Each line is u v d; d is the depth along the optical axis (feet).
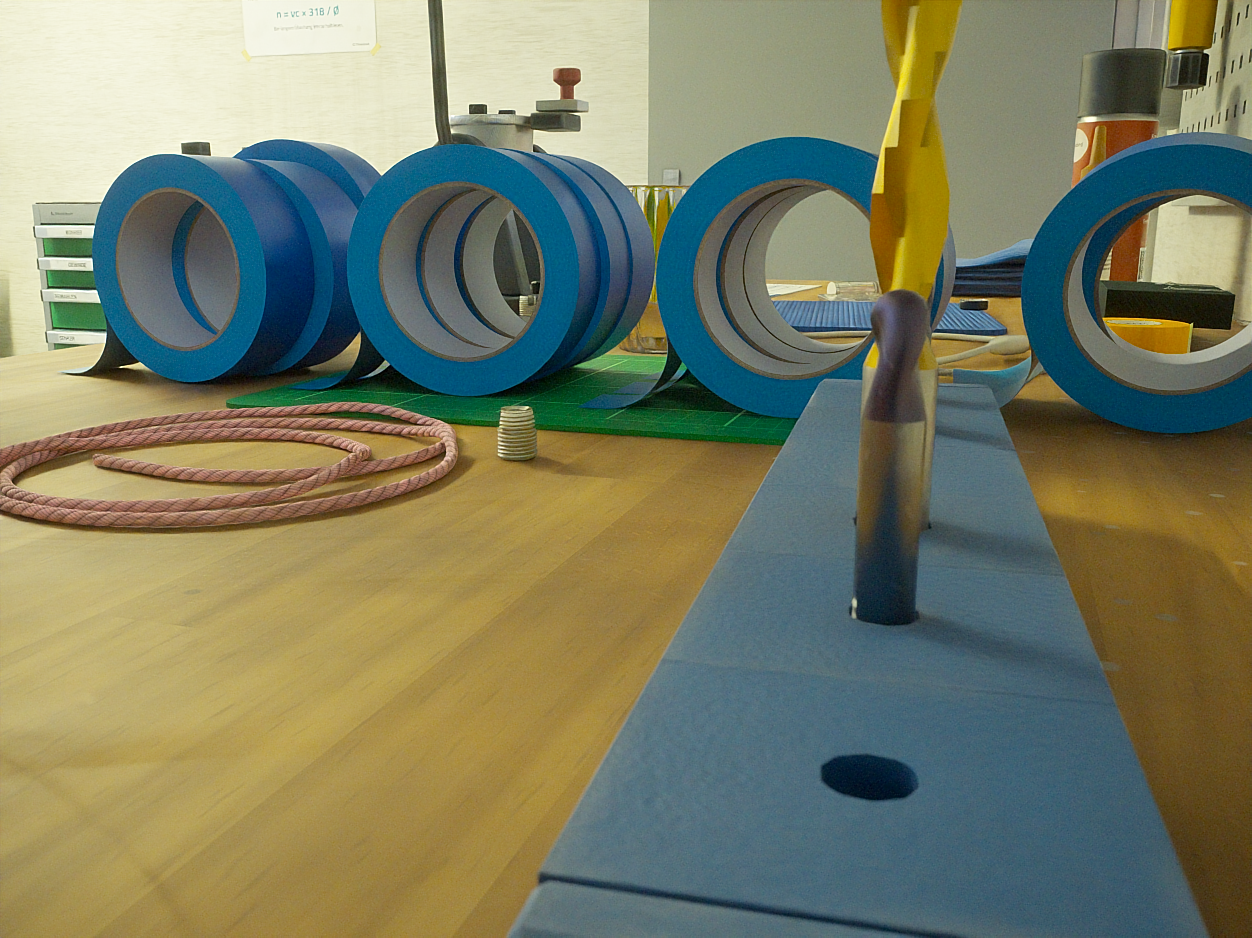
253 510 1.052
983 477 0.729
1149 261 4.912
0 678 0.707
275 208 1.822
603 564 0.935
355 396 1.715
